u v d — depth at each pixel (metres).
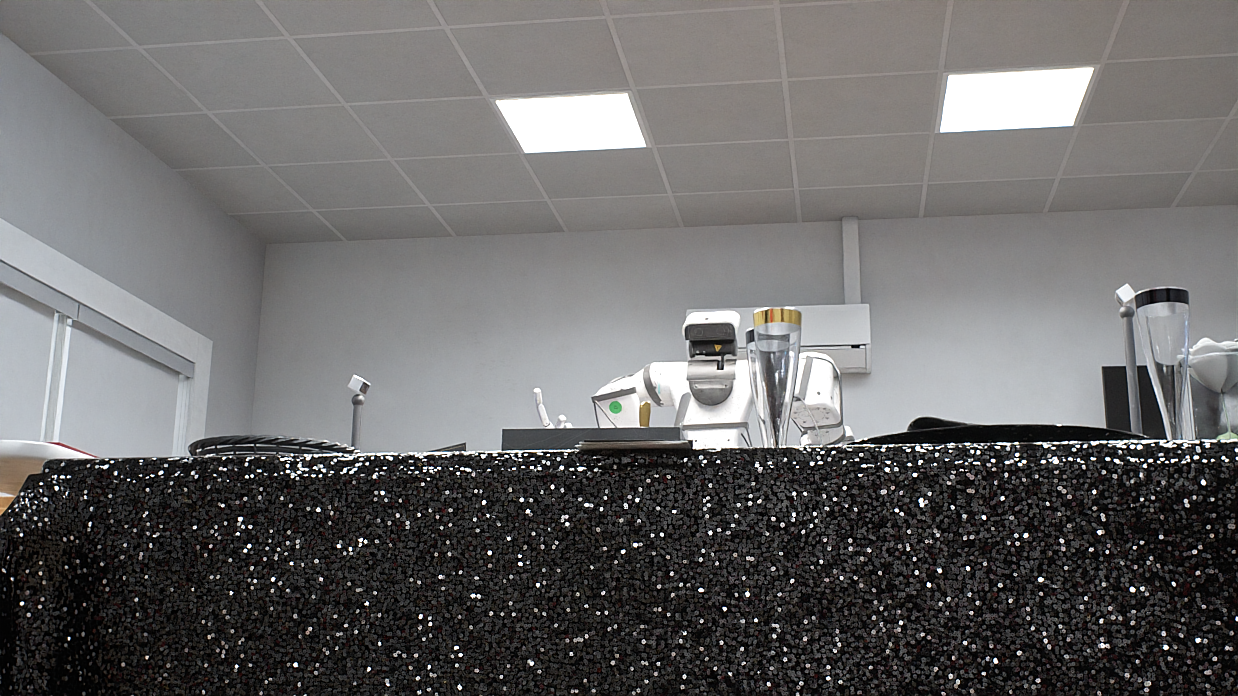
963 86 5.594
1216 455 1.212
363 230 7.411
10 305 5.365
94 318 5.843
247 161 6.489
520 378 7.227
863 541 1.239
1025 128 5.999
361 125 6.072
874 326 7.009
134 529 1.347
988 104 5.756
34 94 5.477
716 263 7.223
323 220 7.266
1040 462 1.233
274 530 1.327
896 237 7.110
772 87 5.653
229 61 5.483
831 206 6.976
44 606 1.354
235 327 7.234
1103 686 1.178
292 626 1.300
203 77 5.625
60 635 1.349
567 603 1.266
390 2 5.008
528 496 1.297
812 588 1.236
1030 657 1.193
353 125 6.073
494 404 7.213
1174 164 6.392
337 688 1.279
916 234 7.098
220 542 1.332
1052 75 5.488
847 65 5.453
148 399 6.383
